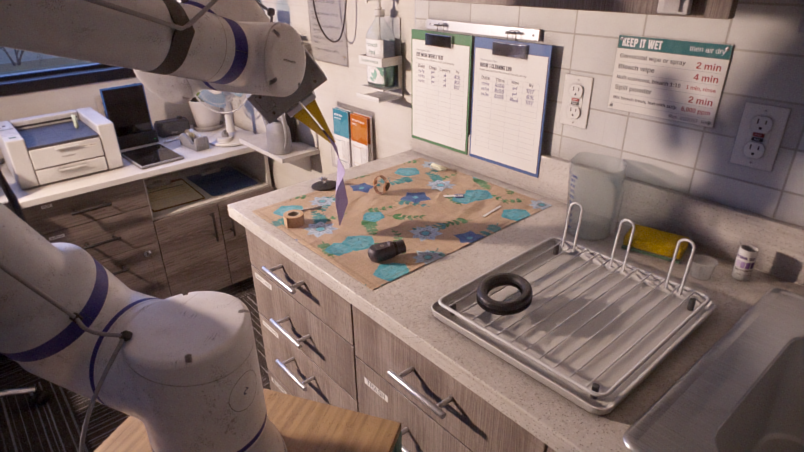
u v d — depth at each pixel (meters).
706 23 0.980
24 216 1.929
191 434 0.670
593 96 1.192
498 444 0.849
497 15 1.320
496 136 1.409
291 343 1.398
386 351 1.031
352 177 1.498
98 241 2.121
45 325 0.652
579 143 1.255
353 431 0.889
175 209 2.323
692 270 1.028
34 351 0.663
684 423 0.697
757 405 0.809
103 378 0.636
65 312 0.649
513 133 1.363
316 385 1.355
